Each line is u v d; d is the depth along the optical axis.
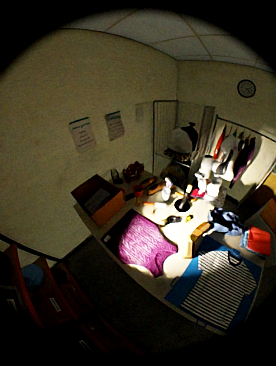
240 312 0.250
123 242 0.785
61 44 0.276
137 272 0.626
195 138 1.570
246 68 0.549
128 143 1.328
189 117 1.674
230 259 0.569
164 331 0.587
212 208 0.946
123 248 0.749
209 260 0.607
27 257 0.762
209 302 0.386
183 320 0.665
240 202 1.755
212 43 0.400
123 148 1.307
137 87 0.964
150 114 1.347
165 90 1.291
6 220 0.525
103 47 0.470
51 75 0.394
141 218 0.933
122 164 1.431
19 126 0.423
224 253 0.616
